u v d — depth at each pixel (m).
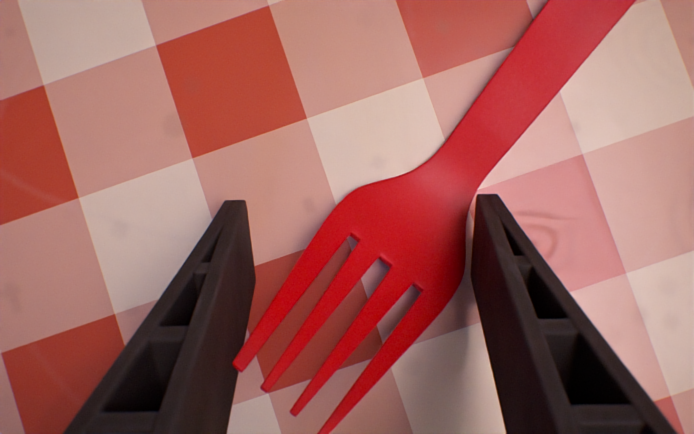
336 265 0.139
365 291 0.138
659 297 0.135
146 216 0.141
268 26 0.142
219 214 0.121
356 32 0.141
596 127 0.137
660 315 0.135
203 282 0.106
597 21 0.132
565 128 0.138
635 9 0.138
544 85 0.132
